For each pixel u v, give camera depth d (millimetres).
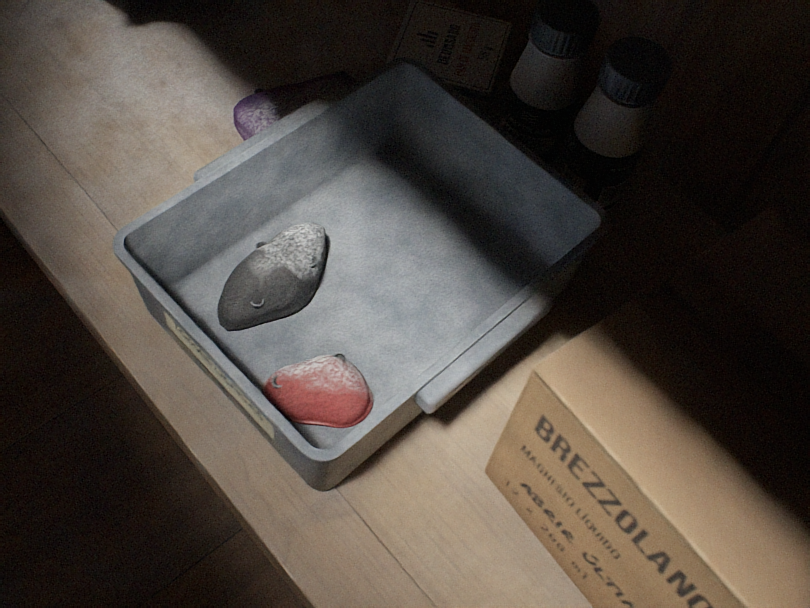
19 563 752
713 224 725
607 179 675
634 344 475
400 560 565
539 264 687
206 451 592
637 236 713
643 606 500
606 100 627
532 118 683
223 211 633
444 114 677
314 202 701
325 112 643
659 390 462
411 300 662
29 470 793
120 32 782
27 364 846
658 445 446
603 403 455
